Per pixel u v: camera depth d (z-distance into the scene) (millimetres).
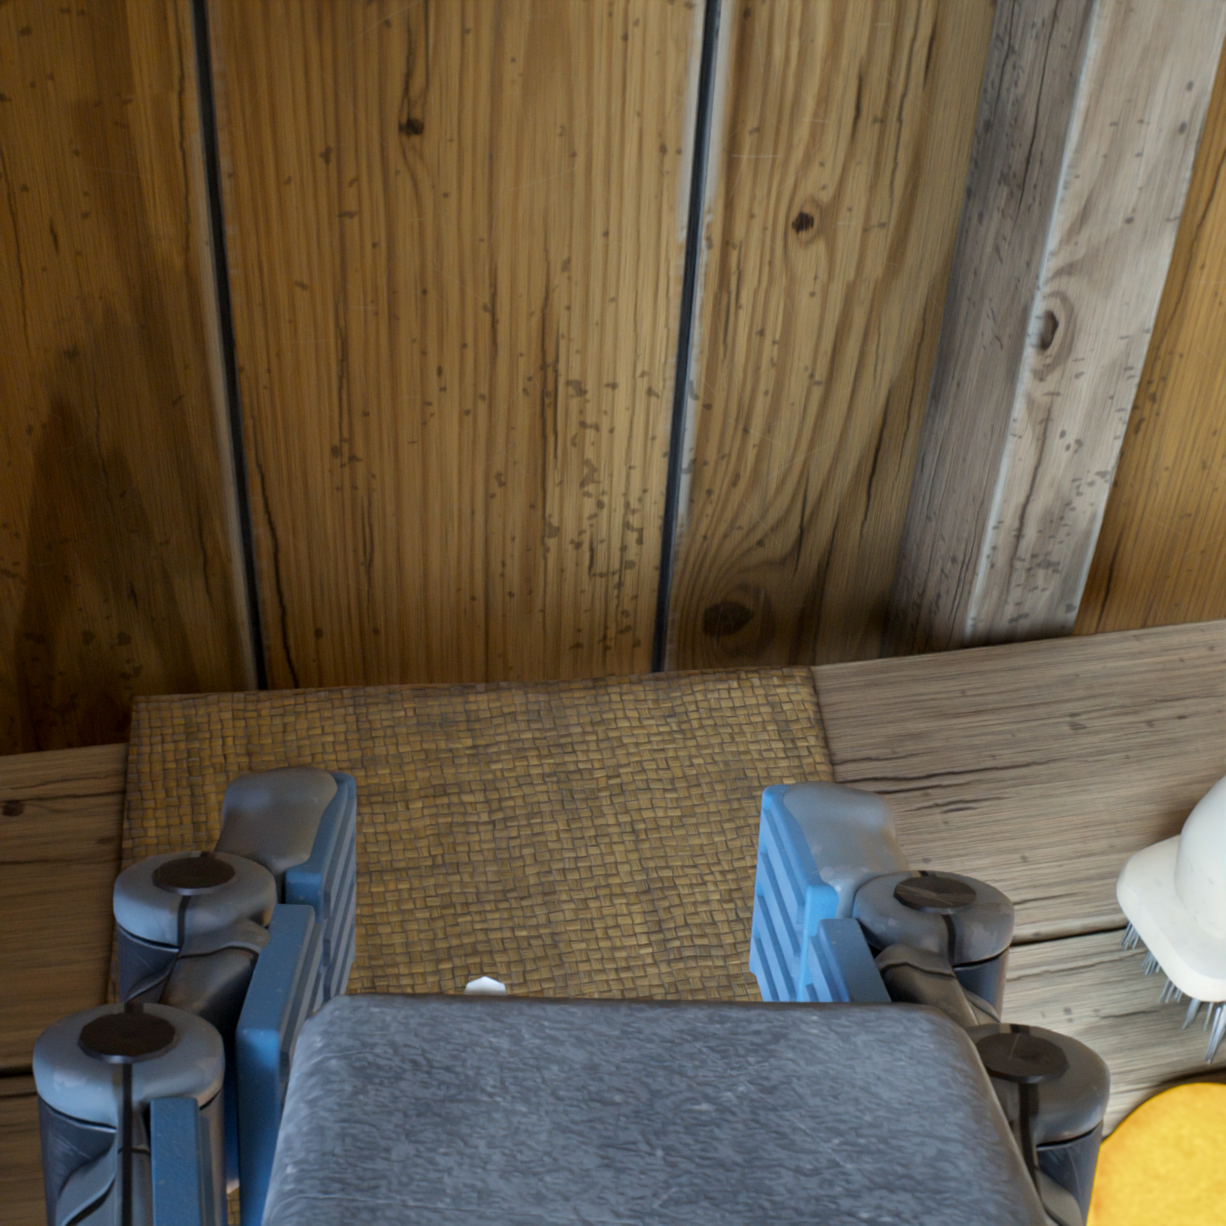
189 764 598
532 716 617
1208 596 768
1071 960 564
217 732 607
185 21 530
